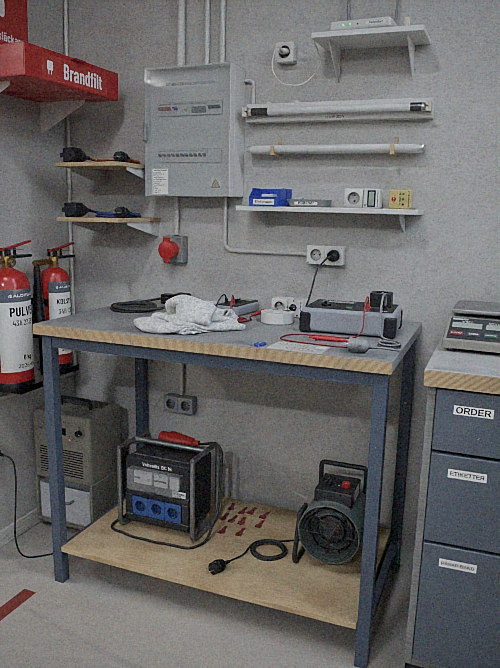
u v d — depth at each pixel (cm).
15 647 178.8
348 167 209.9
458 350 168.0
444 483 151.3
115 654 177.5
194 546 209.3
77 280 258.8
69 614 194.8
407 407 211.1
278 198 204.9
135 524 224.6
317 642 184.7
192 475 206.4
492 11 185.5
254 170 222.3
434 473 151.8
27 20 221.2
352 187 210.5
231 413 242.5
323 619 175.5
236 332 186.3
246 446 242.5
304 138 213.7
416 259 206.8
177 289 242.0
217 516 228.4
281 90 213.8
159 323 181.0
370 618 170.4
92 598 203.4
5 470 232.8
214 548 209.9
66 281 236.9
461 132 194.9
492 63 188.1
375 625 192.8
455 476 150.0
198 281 238.0
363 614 170.8
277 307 217.2
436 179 200.1
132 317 207.7
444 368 148.4
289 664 175.2
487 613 152.8
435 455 151.0
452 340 164.9
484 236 197.6
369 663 176.0
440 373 146.0
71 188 252.2
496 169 192.9
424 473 154.4
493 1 184.9
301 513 201.2
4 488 233.0
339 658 177.9
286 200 211.9
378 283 212.8
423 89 196.8
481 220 197.2
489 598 151.9
